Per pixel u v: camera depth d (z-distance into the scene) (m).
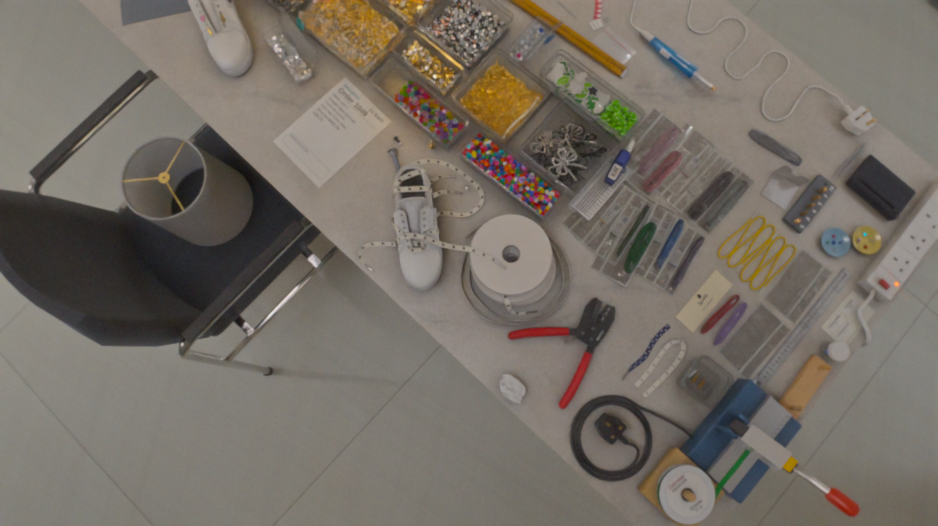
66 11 1.954
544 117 1.071
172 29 1.105
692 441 0.939
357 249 1.027
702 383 0.980
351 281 1.784
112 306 1.050
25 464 1.685
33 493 1.670
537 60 1.092
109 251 1.230
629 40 1.100
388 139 1.064
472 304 1.009
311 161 1.056
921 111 1.886
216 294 1.309
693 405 0.978
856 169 1.051
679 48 1.097
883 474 1.679
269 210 1.344
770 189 1.045
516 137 1.064
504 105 1.070
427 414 1.713
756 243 1.029
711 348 0.995
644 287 1.014
